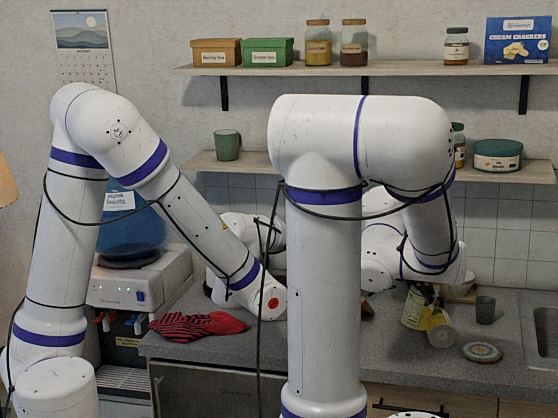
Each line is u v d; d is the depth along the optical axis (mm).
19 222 2739
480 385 1794
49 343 1563
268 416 1997
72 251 1545
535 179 1975
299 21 2207
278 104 1138
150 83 2406
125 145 1396
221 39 2159
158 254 2374
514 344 1960
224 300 1822
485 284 2323
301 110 1118
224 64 2152
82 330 1617
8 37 2488
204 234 1560
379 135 1069
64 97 1505
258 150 2385
